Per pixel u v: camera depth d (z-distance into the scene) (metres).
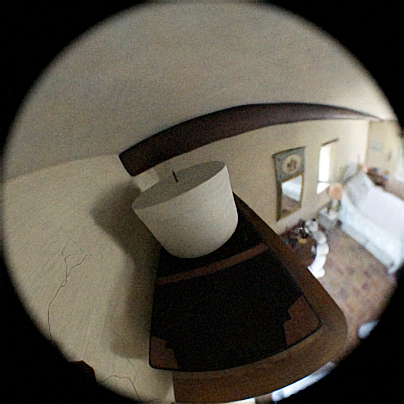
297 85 0.227
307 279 0.261
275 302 0.165
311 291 0.221
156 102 0.212
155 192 0.361
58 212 0.148
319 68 0.094
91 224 0.247
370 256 0.778
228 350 0.111
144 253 0.456
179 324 0.180
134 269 0.349
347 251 1.241
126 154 0.498
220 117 0.500
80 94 0.063
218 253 0.342
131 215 0.476
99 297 0.165
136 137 0.407
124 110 0.175
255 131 1.014
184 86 0.185
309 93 0.295
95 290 0.167
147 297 0.327
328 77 0.117
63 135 0.101
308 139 1.121
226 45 0.079
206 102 0.333
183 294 0.253
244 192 1.320
